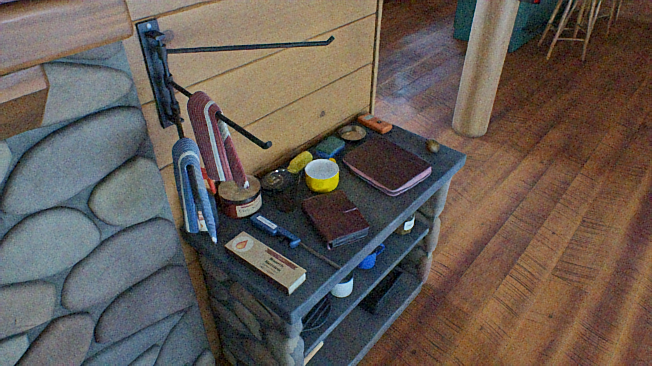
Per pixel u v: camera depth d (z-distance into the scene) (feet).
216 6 3.554
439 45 14.229
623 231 7.595
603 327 6.107
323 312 4.757
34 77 2.148
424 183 4.780
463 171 8.912
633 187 8.548
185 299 4.454
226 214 4.321
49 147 2.832
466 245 7.307
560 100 11.335
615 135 10.030
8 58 1.965
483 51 8.761
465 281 6.719
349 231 4.003
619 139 9.899
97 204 3.263
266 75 4.296
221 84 3.921
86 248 3.314
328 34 4.748
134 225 3.687
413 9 17.136
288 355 4.097
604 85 12.037
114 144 3.134
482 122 9.738
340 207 4.232
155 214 3.721
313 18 4.466
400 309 6.121
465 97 9.514
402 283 6.390
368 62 5.554
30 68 2.122
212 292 4.763
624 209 8.042
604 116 10.705
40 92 2.221
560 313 6.281
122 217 3.449
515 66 12.983
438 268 6.915
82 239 3.260
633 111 10.913
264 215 4.361
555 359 5.728
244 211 4.244
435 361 5.695
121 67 3.063
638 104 11.200
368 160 4.923
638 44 14.430
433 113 10.758
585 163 9.176
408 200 4.556
